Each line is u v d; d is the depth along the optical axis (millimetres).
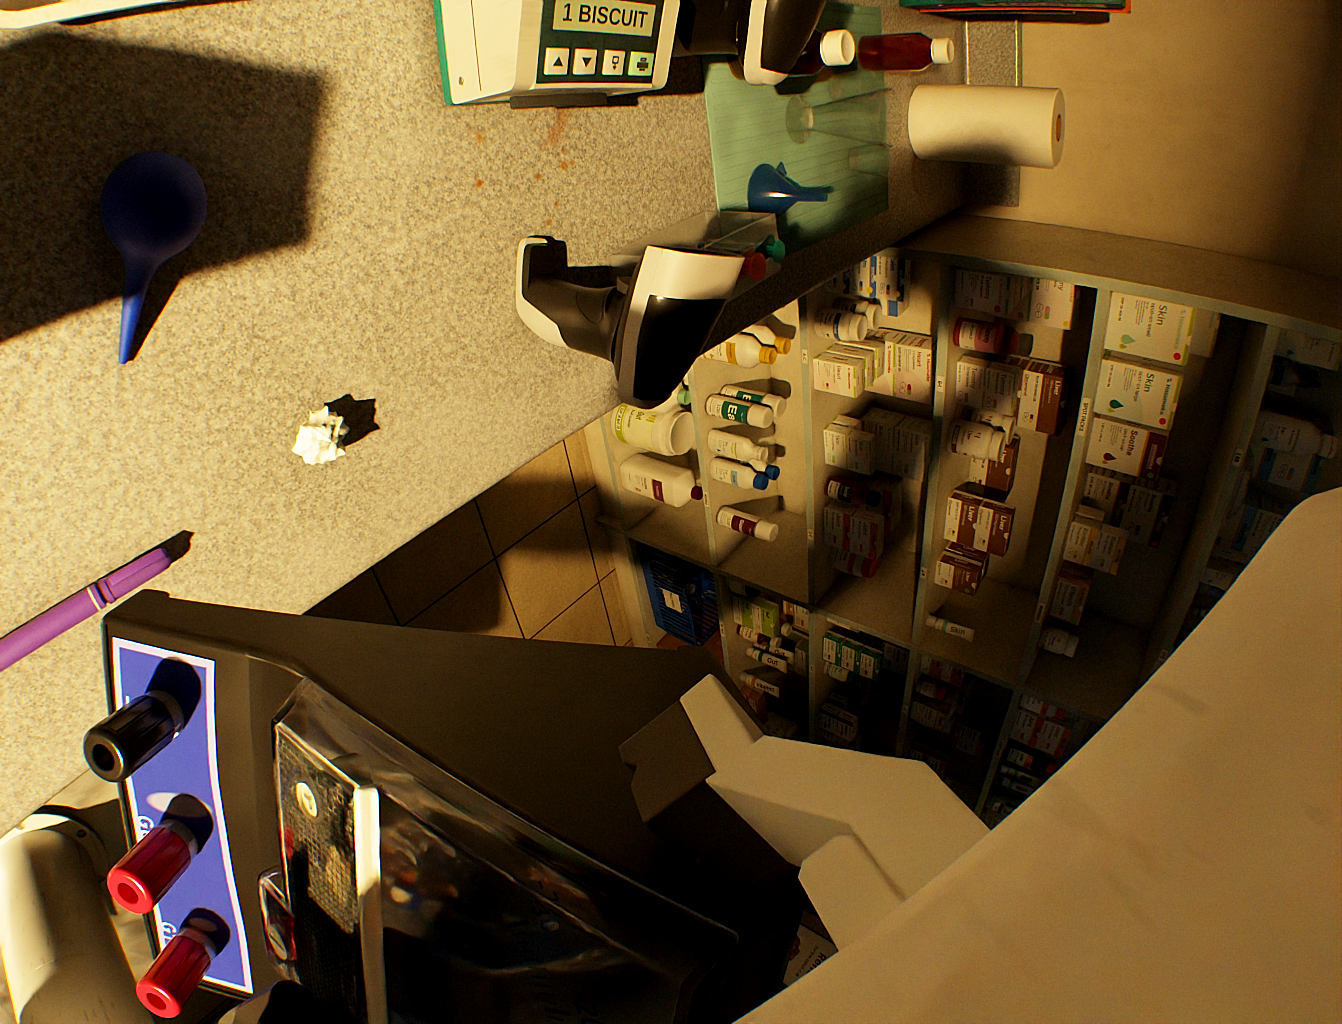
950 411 1133
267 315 337
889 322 1388
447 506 475
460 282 431
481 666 127
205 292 305
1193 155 861
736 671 1969
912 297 1324
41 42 196
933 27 877
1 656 246
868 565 1490
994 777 1494
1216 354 982
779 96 633
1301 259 820
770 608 1753
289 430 367
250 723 115
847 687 1946
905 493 1592
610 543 2035
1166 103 846
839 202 782
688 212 585
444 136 386
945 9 805
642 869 76
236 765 116
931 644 1409
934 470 1170
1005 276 935
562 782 92
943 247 979
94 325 264
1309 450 764
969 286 980
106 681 111
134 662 111
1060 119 799
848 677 1691
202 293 304
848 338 1185
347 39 316
